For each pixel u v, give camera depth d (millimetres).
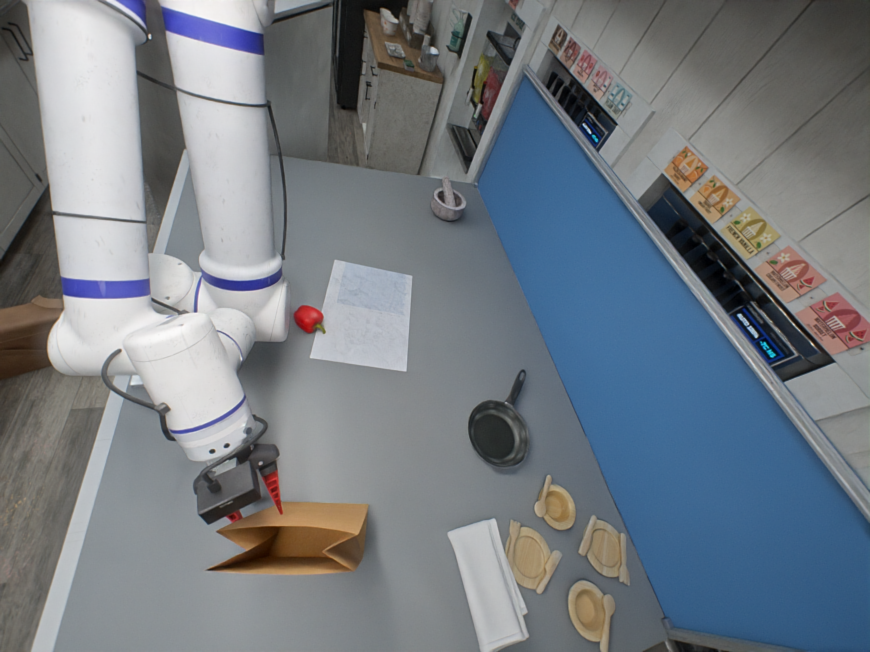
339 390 987
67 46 414
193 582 680
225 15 468
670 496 879
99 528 684
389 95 2585
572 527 958
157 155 1654
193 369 435
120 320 503
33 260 1822
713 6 886
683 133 959
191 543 711
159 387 426
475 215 1685
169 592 663
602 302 1071
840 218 678
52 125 429
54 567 1231
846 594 592
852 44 661
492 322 1312
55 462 1392
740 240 814
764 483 697
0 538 1233
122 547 679
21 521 1271
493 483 964
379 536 814
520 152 1464
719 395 770
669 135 978
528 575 854
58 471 1379
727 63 857
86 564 652
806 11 721
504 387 1158
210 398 453
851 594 587
